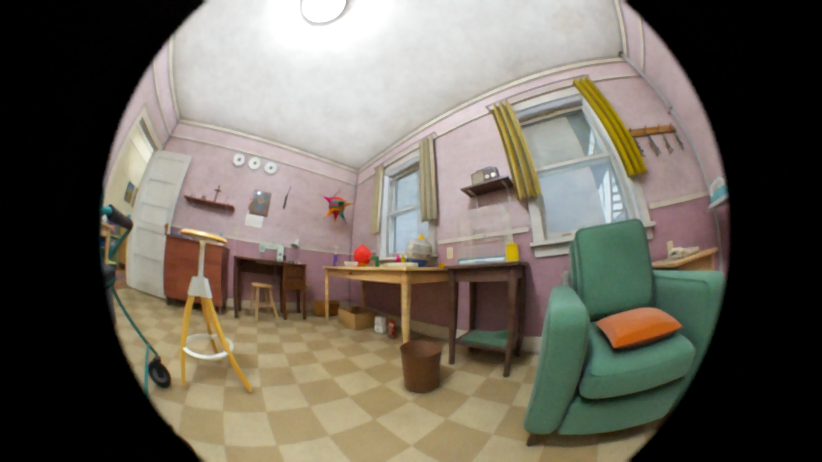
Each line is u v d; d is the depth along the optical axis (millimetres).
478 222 1583
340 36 888
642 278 325
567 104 1058
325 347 1239
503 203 1437
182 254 854
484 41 960
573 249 686
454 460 249
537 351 983
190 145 1016
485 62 1215
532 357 945
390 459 263
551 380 270
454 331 1126
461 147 1829
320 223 2801
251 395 374
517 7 465
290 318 1838
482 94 1660
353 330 1801
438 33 944
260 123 1733
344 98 1724
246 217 1880
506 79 1377
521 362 919
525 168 1224
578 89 844
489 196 1539
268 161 2146
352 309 2258
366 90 1650
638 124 483
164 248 693
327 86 1489
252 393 392
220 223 1554
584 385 203
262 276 1963
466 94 1707
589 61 651
